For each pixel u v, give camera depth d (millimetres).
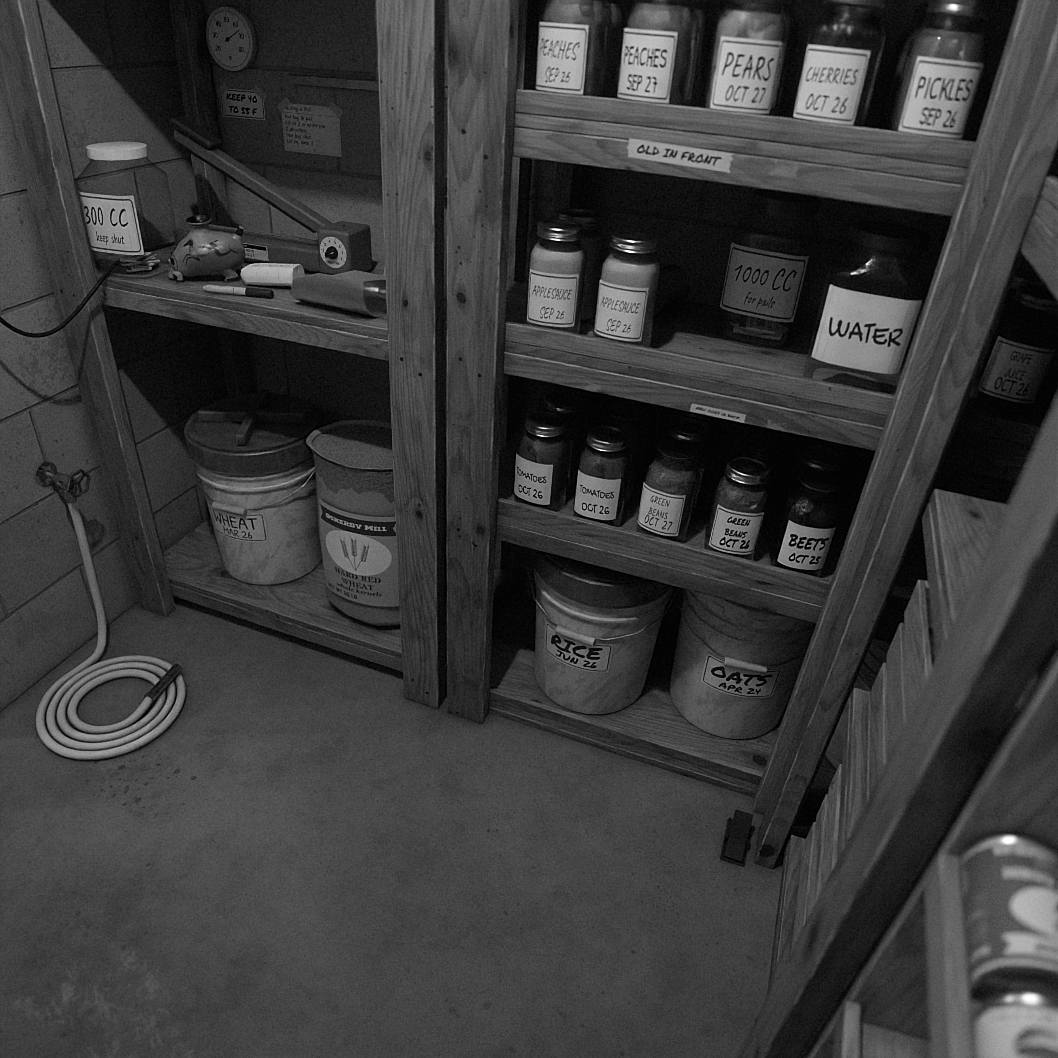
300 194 1776
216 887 1374
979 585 572
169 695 1721
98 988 1211
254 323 1435
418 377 1324
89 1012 1180
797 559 1314
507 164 1105
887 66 1270
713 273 1548
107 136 1570
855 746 1090
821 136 969
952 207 957
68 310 1534
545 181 1570
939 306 987
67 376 1631
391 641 1796
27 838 1422
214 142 1538
